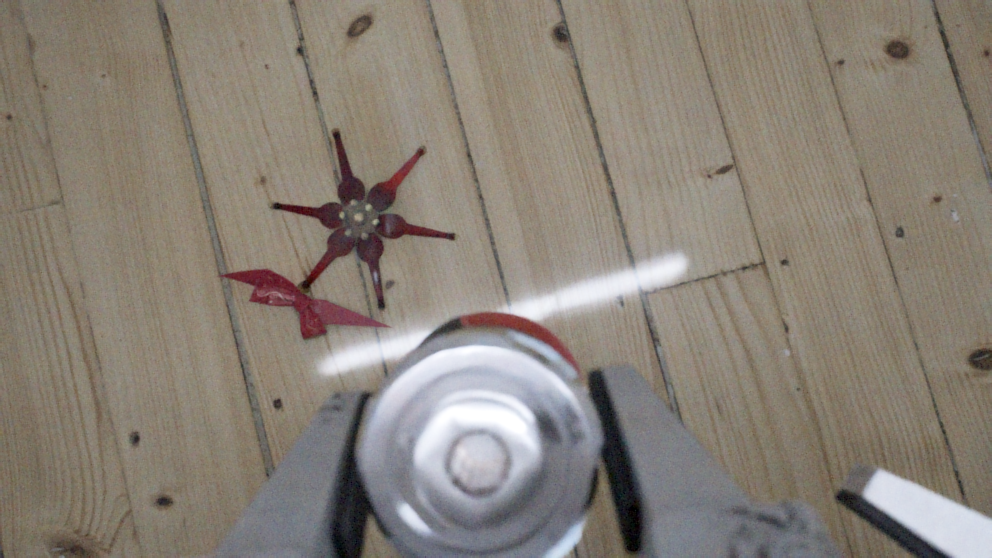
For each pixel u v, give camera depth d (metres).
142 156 0.423
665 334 0.423
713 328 0.425
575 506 0.088
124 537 0.403
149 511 0.405
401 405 0.089
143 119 0.425
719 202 0.432
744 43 0.441
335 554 0.088
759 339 0.425
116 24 0.430
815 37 0.443
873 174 0.436
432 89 0.433
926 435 0.423
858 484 0.107
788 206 0.433
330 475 0.092
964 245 0.434
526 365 0.090
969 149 0.440
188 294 0.417
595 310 0.423
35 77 0.426
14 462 0.405
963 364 0.427
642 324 0.423
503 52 0.436
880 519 0.103
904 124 0.440
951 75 0.444
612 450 0.096
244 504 0.407
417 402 0.091
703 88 0.438
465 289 0.422
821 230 0.432
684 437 0.093
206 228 0.421
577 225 0.428
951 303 0.430
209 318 0.416
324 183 0.425
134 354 0.413
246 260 0.420
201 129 0.426
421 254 0.423
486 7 0.438
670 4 0.442
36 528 0.402
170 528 0.405
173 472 0.407
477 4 0.438
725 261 0.428
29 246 0.417
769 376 0.423
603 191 0.430
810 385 0.423
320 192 0.425
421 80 0.433
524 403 0.090
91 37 0.429
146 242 0.419
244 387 0.413
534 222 0.427
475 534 0.089
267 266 0.420
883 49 0.444
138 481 0.406
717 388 0.421
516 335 0.100
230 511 0.406
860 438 0.421
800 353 0.425
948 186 0.437
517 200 0.428
